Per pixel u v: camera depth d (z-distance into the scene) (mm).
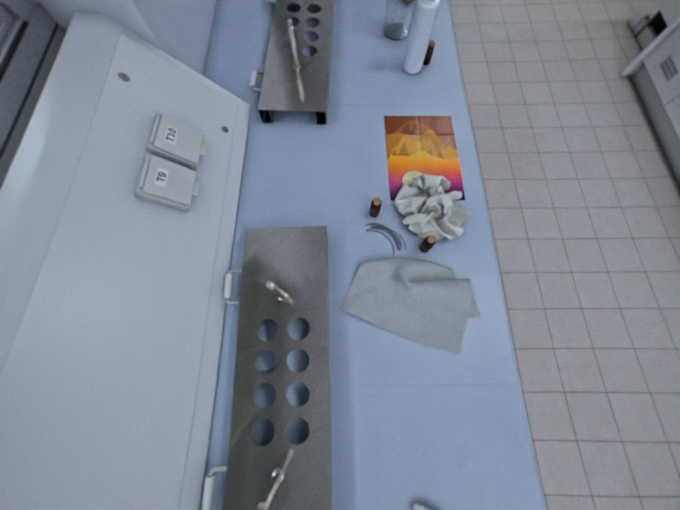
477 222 569
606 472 1188
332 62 708
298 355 486
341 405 461
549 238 1525
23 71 445
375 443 444
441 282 507
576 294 1428
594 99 1840
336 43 729
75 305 369
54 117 412
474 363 484
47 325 349
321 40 673
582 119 1788
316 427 414
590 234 1535
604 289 1437
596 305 1411
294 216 569
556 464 1194
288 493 388
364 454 439
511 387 472
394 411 459
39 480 320
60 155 396
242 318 463
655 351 1344
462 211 556
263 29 743
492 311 512
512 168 1667
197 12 673
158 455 393
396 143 629
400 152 621
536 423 1241
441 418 456
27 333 337
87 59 448
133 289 416
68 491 332
